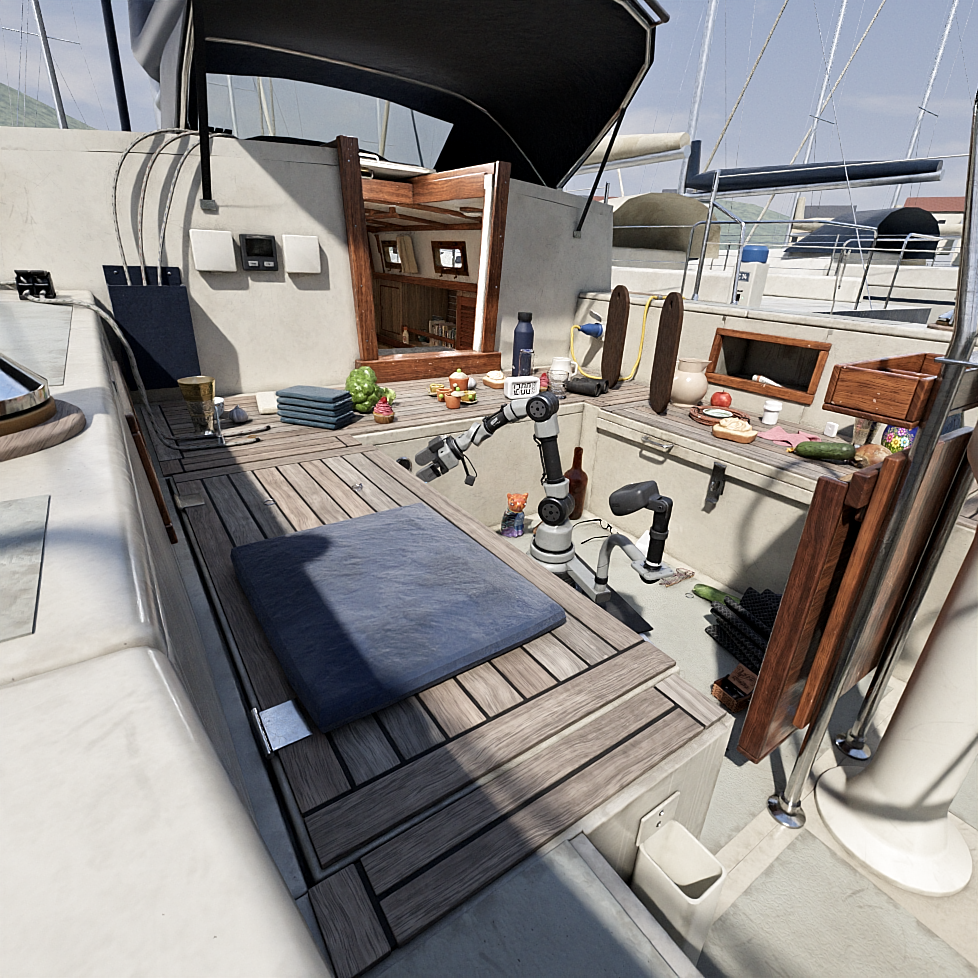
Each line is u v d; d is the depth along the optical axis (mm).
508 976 395
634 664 705
